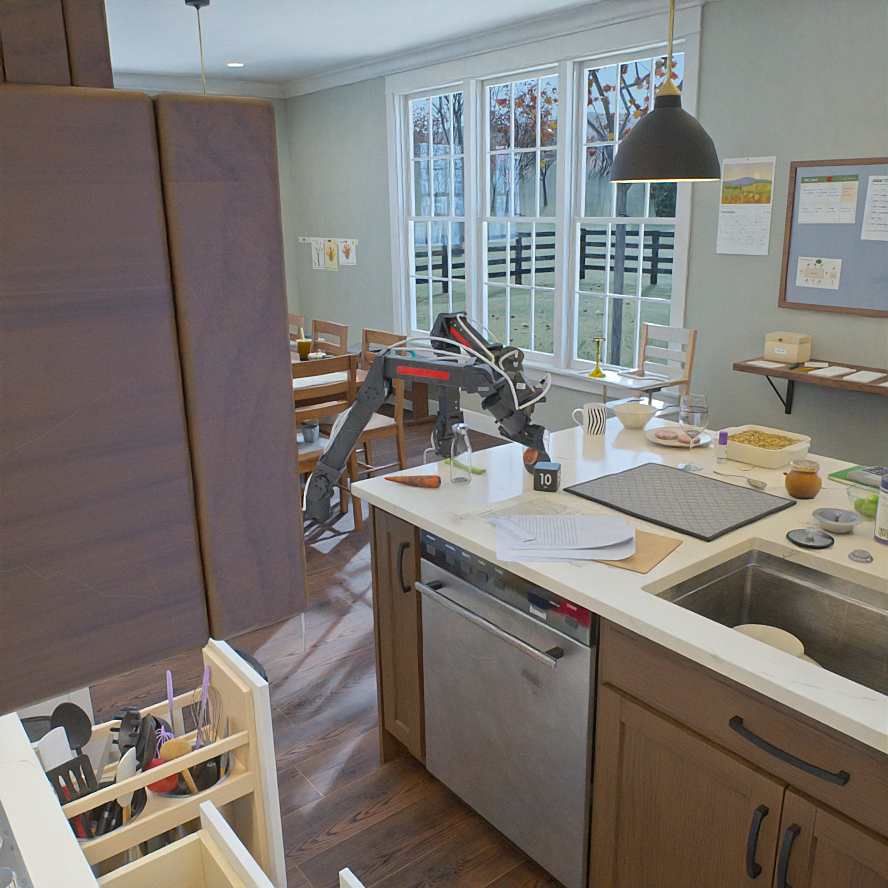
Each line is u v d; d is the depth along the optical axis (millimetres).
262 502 161
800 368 3837
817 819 1350
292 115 7572
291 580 169
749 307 4281
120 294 137
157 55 5910
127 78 6693
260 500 161
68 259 130
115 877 1274
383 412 6848
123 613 148
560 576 1723
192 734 1640
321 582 3789
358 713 2807
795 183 3950
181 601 155
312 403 4310
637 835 1714
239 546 160
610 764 1726
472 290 6004
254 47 5701
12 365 129
